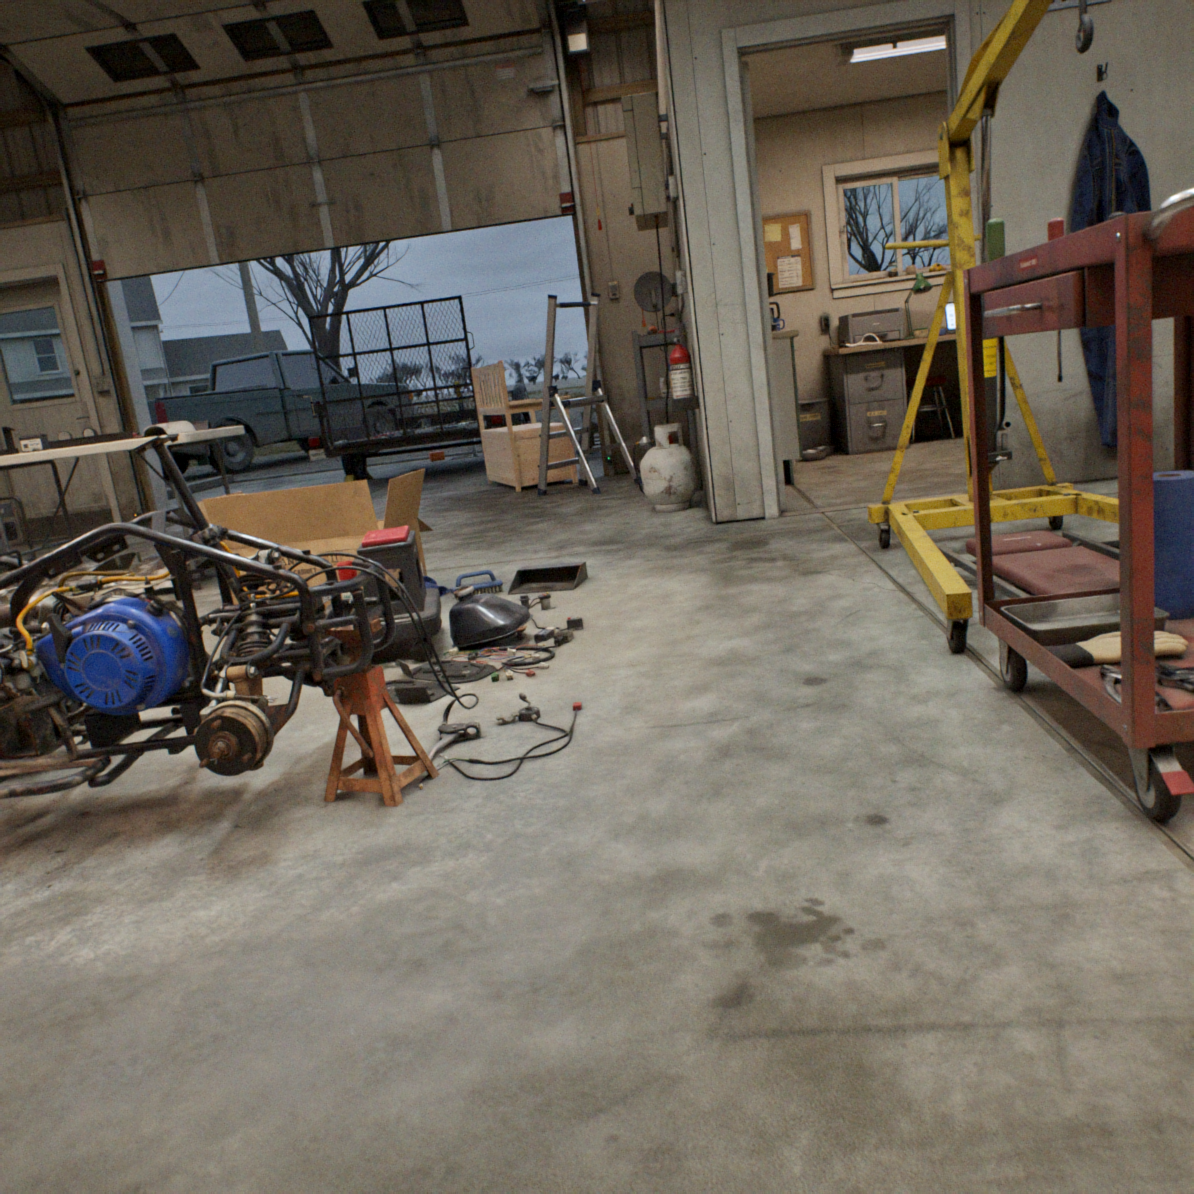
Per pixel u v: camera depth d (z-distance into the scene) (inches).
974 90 118.92
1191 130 168.51
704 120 172.88
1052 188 171.82
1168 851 55.45
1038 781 65.93
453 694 80.33
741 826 64.94
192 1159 41.50
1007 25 106.22
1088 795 63.12
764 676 94.93
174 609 79.38
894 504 144.18
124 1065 48.31
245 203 295.38
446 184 290.69
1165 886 52.14
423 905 60.00
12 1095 47.14
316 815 75.55
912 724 78.44
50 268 306.04
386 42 278.39
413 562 115.94
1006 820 61.26
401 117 287.04
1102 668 68.18
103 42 268.97
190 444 191.82
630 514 217.03
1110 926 49.33
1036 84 168.43
